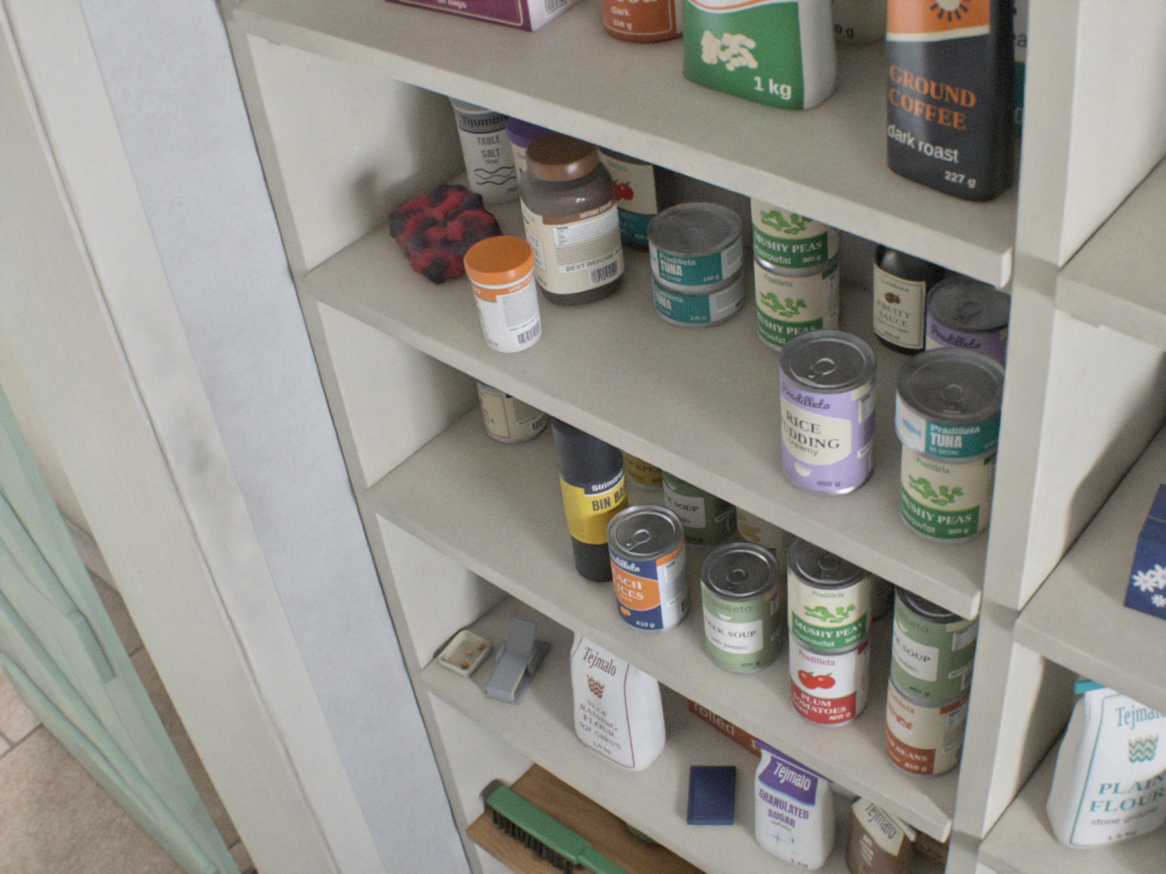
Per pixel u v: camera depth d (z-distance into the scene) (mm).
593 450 1384
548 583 1516
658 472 1587
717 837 1625
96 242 1278
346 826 1906
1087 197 826
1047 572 1046
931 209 890
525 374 1296
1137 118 848
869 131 969
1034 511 963
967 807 1210
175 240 1369
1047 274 842
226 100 1351
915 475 1060
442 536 1586
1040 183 808
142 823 2523
